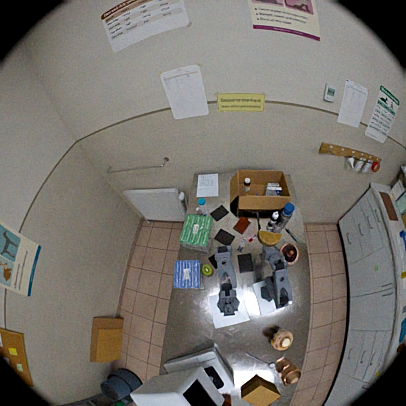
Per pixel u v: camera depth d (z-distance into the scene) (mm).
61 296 712
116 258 1501
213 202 951
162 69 513
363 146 559
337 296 1014
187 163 1074
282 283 436
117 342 1104
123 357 1027
